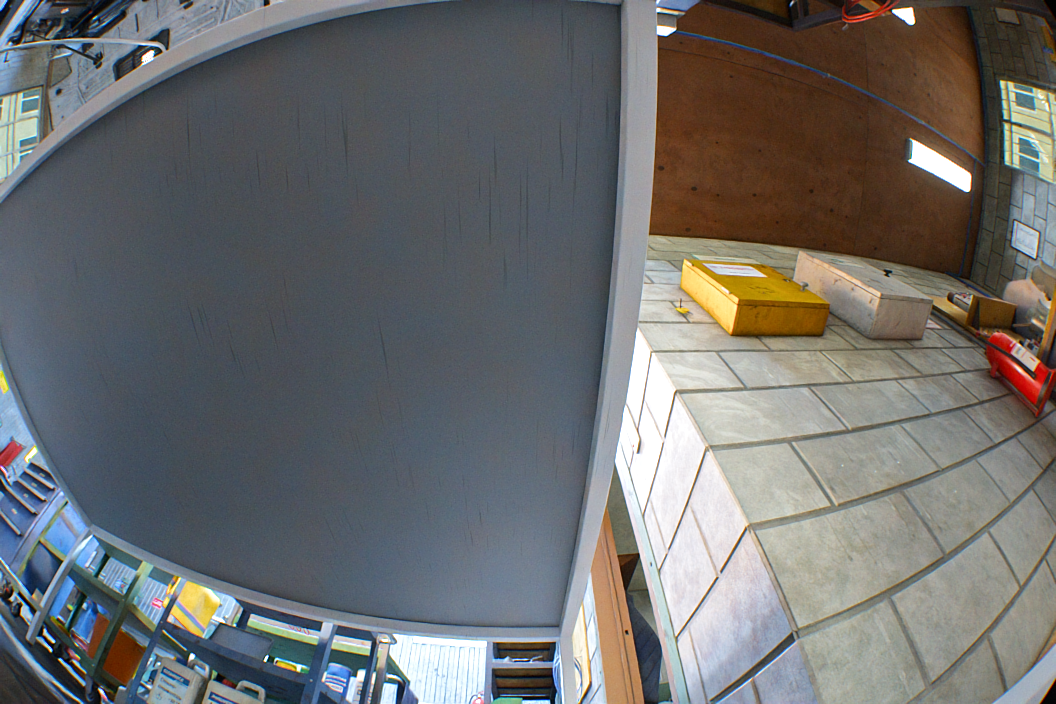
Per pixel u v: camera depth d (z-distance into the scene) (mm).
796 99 2010
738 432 741
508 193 428
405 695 1188
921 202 2213
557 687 1628
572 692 711
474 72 366
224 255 452
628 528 3864
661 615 836
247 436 596
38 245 405
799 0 1148
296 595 861
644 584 4440
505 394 548
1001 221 1803
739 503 576
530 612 838
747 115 2111
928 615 278
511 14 334
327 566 770
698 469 742
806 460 645
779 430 734
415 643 3882
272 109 371
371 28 335
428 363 526
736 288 1184
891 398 790
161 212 416
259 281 471
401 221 441
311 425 579
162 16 1174
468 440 585
